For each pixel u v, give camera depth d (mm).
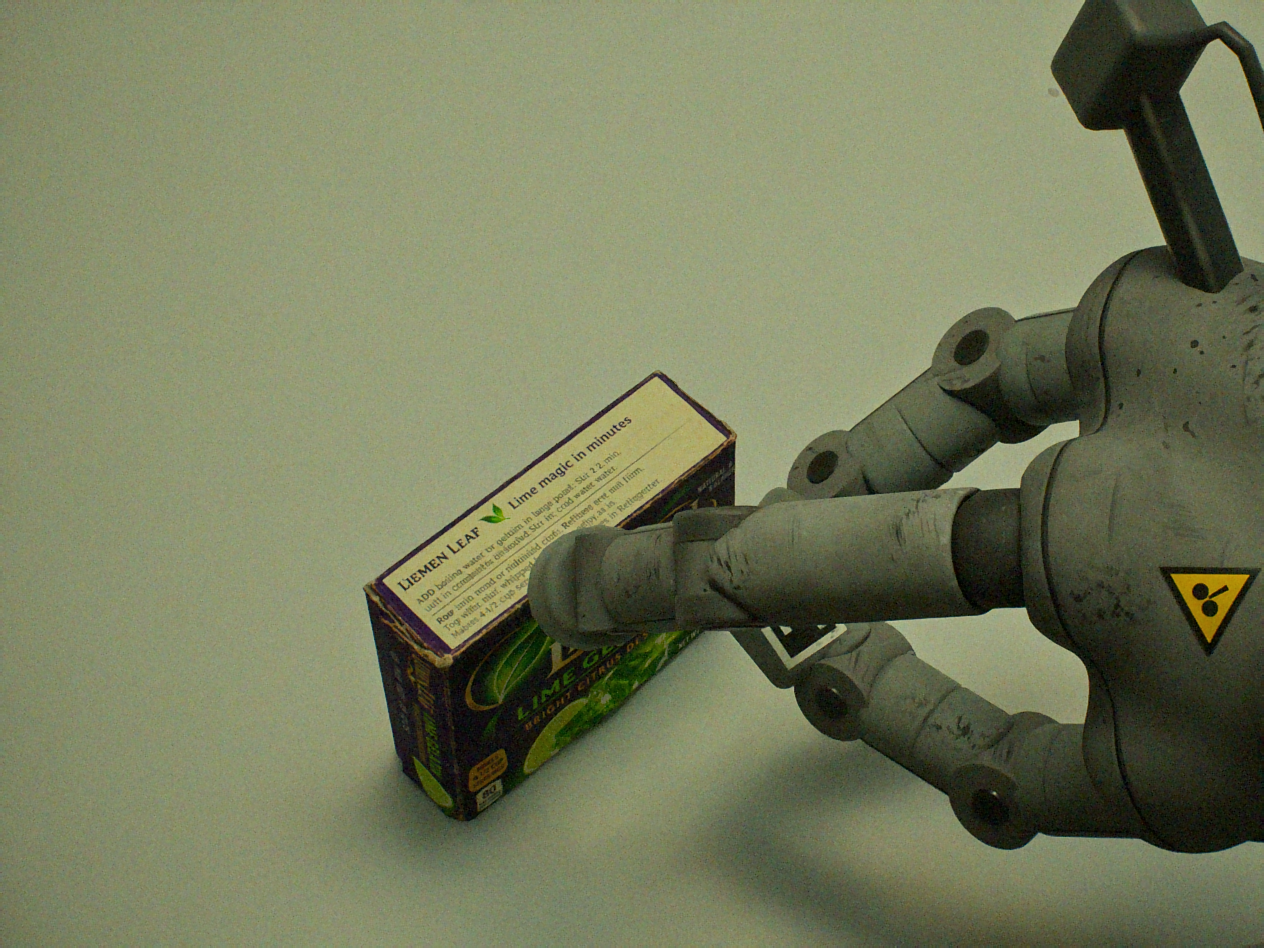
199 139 936
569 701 816
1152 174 652
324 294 907
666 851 817
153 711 837
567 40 956
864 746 833
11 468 876
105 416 885
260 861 815
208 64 951
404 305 905
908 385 765
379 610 771
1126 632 640
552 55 953
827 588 669
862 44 956
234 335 900
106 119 940
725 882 813
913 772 758
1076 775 730
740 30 959
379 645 787
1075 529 640
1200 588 634
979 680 843
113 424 884
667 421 797
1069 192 928
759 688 842
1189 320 654
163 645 848
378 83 947
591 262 914
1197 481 644
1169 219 655
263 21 959
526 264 913
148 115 941
